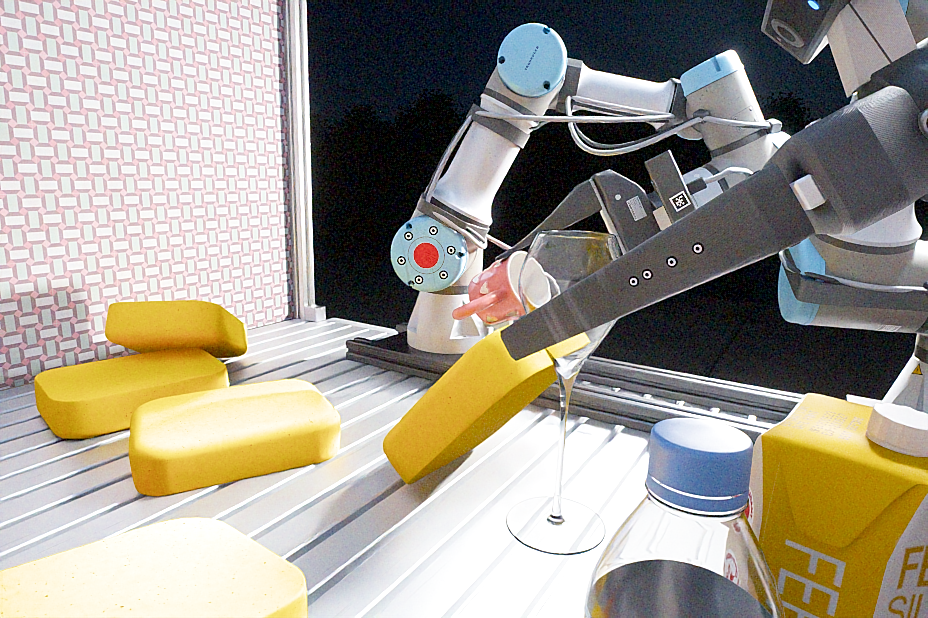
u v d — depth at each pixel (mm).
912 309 517
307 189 1084
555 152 11462
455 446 501
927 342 548
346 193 14582
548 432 654
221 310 750
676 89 674
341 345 964
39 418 648
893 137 172
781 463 199
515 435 648
